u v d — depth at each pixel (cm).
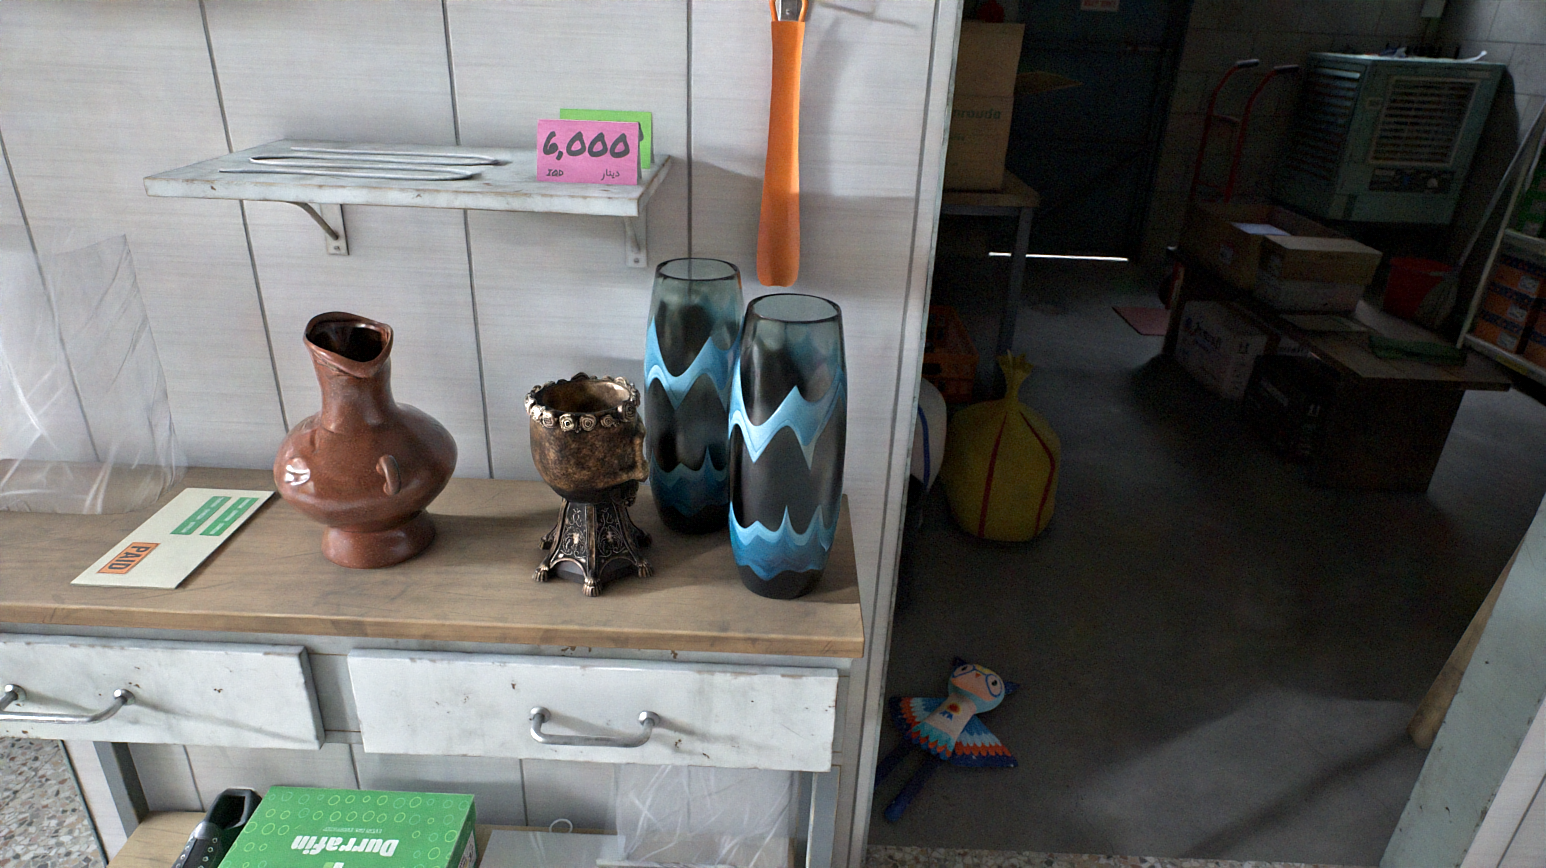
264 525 104.4
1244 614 227.1
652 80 97.4
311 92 98.5
